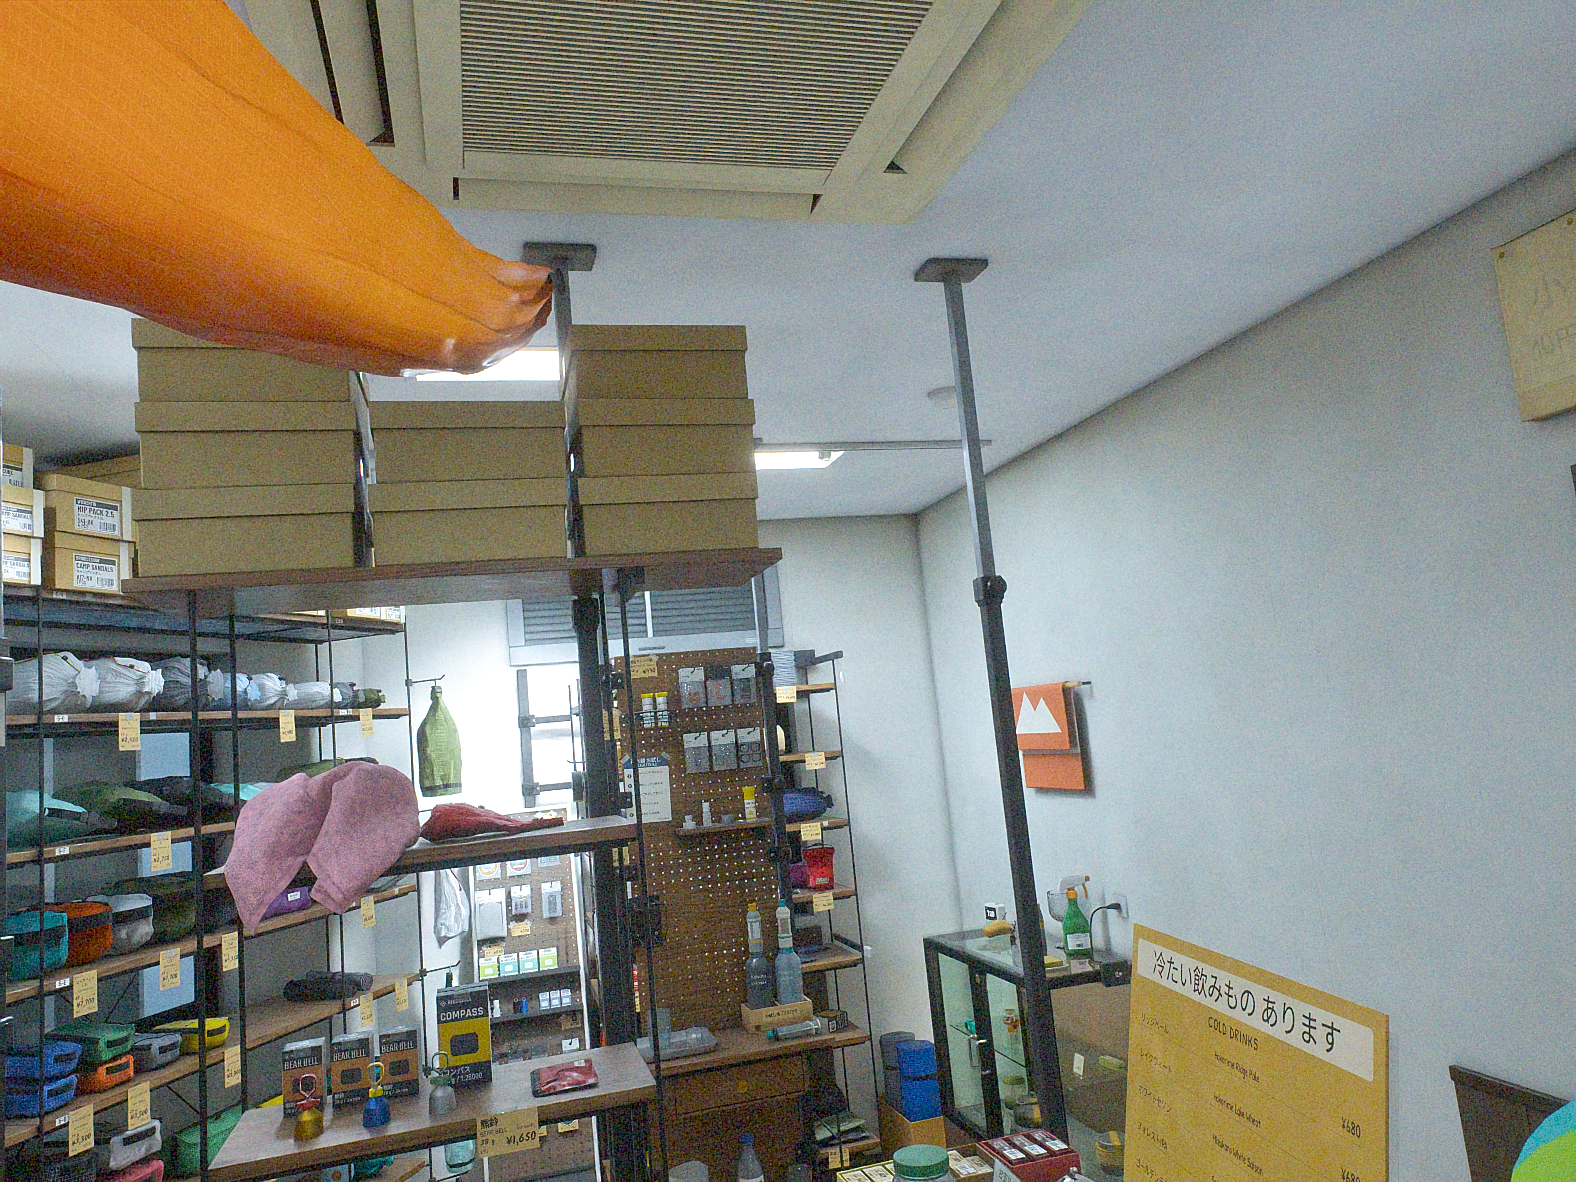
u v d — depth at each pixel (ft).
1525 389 6.397
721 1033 9.570
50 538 7.997
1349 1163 1.209
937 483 13.324
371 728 11.126
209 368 4.765
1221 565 9.133
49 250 2.061
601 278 6.583
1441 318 7.014
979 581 6.613
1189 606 9.563
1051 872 12.130
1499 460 6.684
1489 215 6.666
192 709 4.576
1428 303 7.099
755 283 6.869
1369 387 7.579
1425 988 7.435
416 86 4.382
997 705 6.524
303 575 4.729
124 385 7.615
